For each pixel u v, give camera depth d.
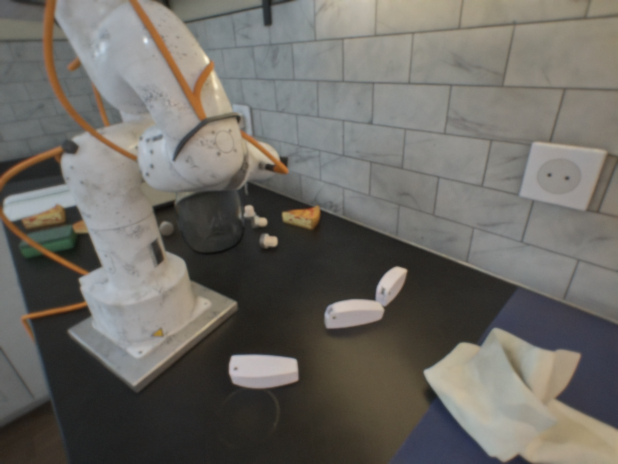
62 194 1.064
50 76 0.296
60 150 0.365
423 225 0.671
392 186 0.692
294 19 0.725
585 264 0.490
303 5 0.694
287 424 0.377
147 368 0.434
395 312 0.528
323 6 0.660
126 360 0.447
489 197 0.556
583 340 0.456
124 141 0.403
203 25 0.982
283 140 0.899
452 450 0.341
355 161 0.741
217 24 0.930
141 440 0.369
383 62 0.609
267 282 0.613
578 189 0.456
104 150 0.380
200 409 0.398
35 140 1.559
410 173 0.650
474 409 0.347
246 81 0.926
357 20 0.617
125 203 0.403
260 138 0.974
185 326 0.498
